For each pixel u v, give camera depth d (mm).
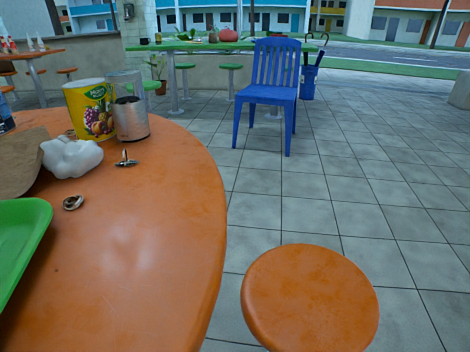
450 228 1276
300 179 1711
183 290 200
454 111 3171
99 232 254
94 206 290
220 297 993
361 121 2685
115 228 260
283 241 1246
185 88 3279
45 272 209
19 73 4156
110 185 327
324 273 563
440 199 1500
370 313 471
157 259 227
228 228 1328
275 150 2070
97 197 305
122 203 295
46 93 4078
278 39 2012
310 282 546
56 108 639
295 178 1721
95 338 164
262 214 1418
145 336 167
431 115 2976
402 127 2572
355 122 2652
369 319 460
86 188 321
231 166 1858
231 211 1441
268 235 1282
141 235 252
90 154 343
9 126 503
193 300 193
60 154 332
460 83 3267
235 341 842
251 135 2322
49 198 302
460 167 1850
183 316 181
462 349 773
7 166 372
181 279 209
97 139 440
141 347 161
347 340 430
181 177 342
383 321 875
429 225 1303
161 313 183
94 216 275
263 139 2249
